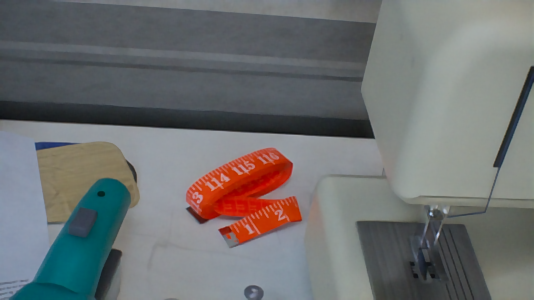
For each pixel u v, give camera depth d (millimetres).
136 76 729
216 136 736
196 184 648
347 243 545
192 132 736
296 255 640
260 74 740
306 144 746
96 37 701
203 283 605
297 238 654
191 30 706
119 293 586
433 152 416
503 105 401
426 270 515
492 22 381
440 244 552
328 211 570
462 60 386
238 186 655
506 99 399
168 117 784
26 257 597
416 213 576
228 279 611
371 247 542
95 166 678
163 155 707
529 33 381
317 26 716
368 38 728
